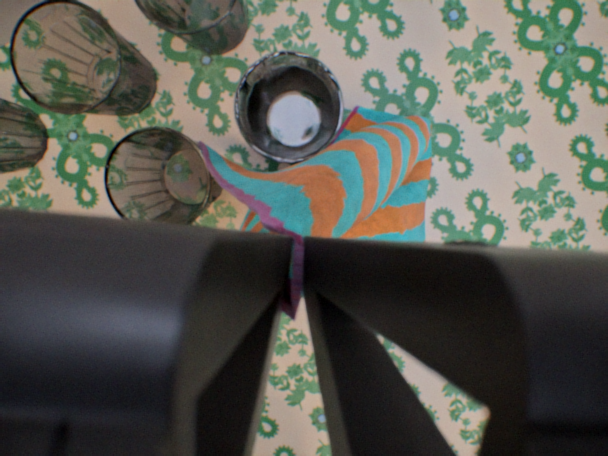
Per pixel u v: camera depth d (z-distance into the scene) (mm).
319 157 208
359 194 162
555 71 411
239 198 169
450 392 454
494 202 427
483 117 416
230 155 422
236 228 431
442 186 425
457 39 407
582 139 419
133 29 407
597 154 421
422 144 308
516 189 426
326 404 72
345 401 64
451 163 422
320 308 81
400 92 414
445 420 458
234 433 59
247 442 58
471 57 409
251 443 63
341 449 62
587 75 411
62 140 420
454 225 430
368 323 52
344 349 73
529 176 424
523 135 419
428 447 60
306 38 407
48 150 422
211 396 63
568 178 424
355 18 405
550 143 420
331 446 67
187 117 417
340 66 411
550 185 425
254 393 64
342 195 144
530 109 415
